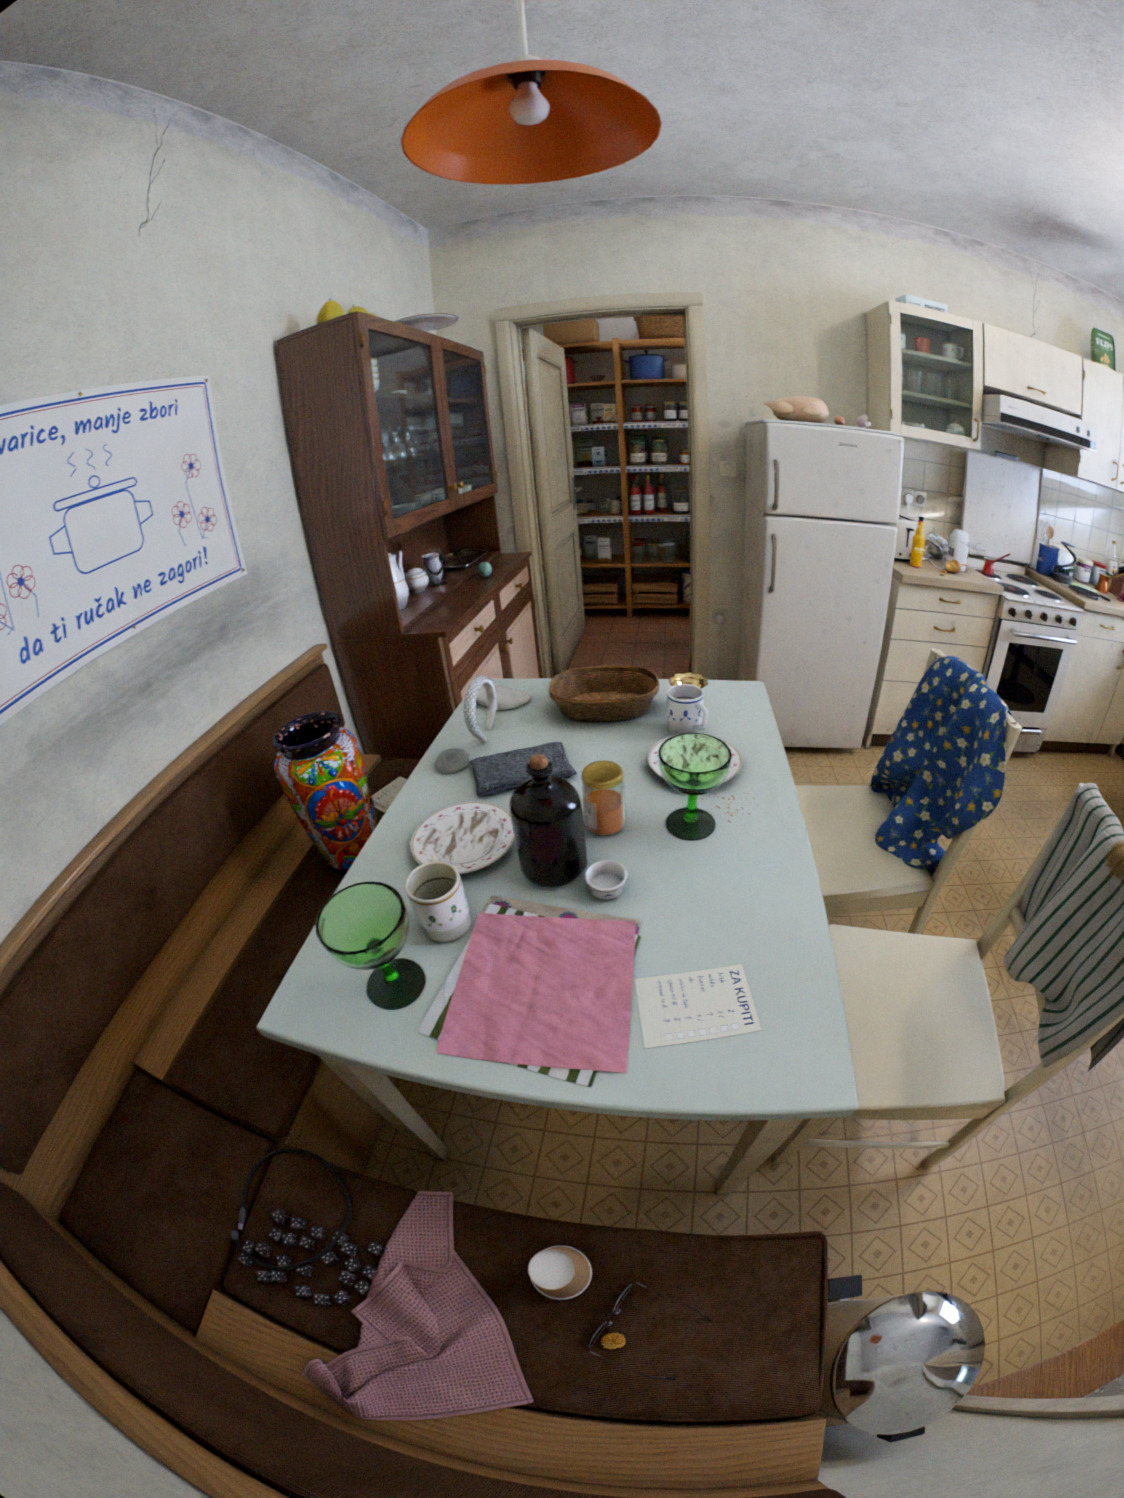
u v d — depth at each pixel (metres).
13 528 0.523
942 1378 0.271
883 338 1.596
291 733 1.143
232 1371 0.283
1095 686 1.899
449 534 2.438
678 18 0.391
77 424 0.595
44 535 0.596
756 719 1.210
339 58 0.415
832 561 1.867
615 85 0.308
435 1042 0.602
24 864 0.603
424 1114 1.142
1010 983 1.232
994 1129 0.882
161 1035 0.834
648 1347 0.420
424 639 1.574
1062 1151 0.747
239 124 0.538
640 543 3.822
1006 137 0.478
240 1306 0.407
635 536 4.078
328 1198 0.612
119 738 0.850
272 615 1.336
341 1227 0.570
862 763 2.280
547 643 3.034
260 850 1.294
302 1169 0.651
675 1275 0.516
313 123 0.673
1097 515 1.873
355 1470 0.141
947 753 1.067
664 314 1.961
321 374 1.141
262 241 0.878
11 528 0.519
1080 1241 0.517
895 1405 0.262
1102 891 0.563
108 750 0.821
